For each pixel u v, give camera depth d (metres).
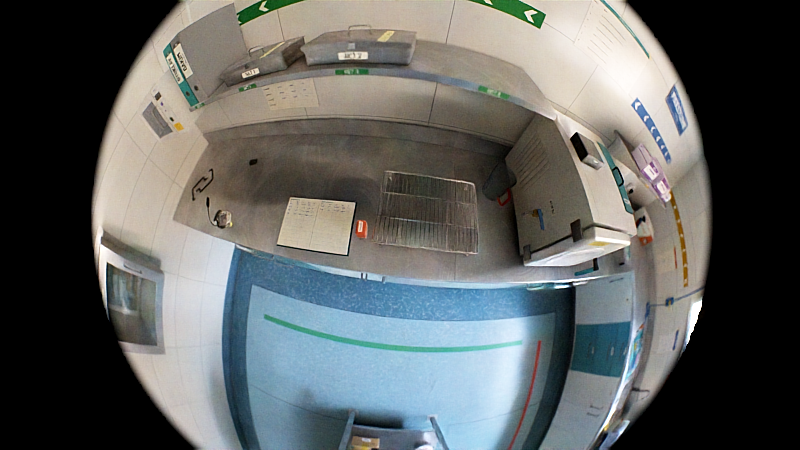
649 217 0.773
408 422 0.980
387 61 0.332
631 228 0.346
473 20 0.345
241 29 0.282
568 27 0.218
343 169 0.810
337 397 1.045
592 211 0.345
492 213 0.776
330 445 0.763
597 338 0.875
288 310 1.312
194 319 0.712
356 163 0.826
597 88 0.363
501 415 0.973
